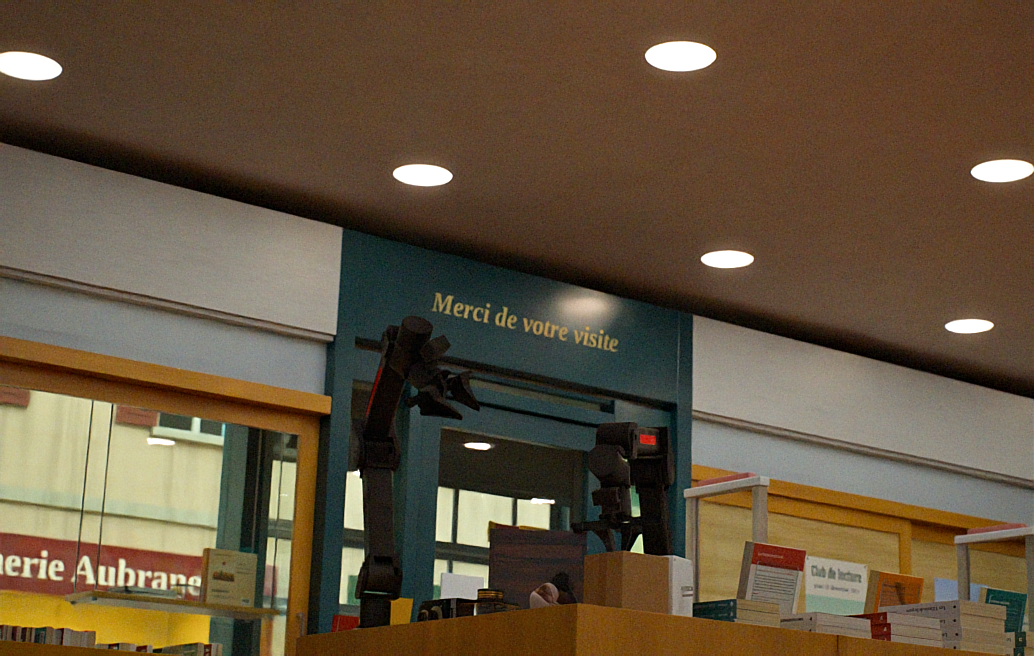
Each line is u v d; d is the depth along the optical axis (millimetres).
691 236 7680
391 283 7474
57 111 6530
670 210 7365
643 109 6336
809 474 9678
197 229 6978
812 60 5888
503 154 6807
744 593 3788
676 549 8130
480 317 7717
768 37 5728
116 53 6012
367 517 3597
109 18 5747
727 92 6167
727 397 8500
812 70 5966
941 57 5834
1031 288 8250
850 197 7146
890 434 9133
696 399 8379
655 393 8233
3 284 6639
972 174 6852
